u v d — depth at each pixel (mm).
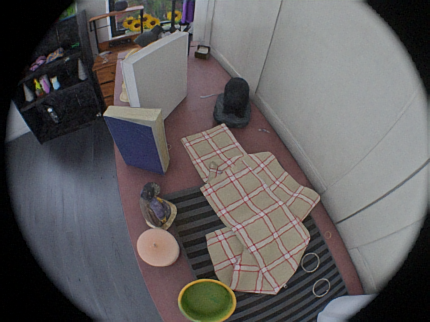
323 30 297
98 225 992
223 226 390
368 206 313
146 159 405
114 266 858
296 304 284
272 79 529
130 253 932
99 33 1063
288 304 285
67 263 768
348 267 337
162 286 296
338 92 333
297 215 397
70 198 1050
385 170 258
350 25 230
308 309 273
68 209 999
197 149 500
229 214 403
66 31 831
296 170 501
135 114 316
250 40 555
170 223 369
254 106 638
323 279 320
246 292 304
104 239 947
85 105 1496
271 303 288
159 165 412
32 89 998
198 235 372
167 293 288
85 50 944
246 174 450
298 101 460
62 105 1341
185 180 448
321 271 333
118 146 388
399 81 189
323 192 444
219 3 632
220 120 544
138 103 409
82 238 910
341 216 389
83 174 1182
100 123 1490
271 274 320
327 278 321
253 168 464
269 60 509
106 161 1278
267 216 384
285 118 531
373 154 282
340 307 225
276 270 324
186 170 465
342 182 375
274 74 512
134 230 360
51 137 1290
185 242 359
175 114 574
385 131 249
